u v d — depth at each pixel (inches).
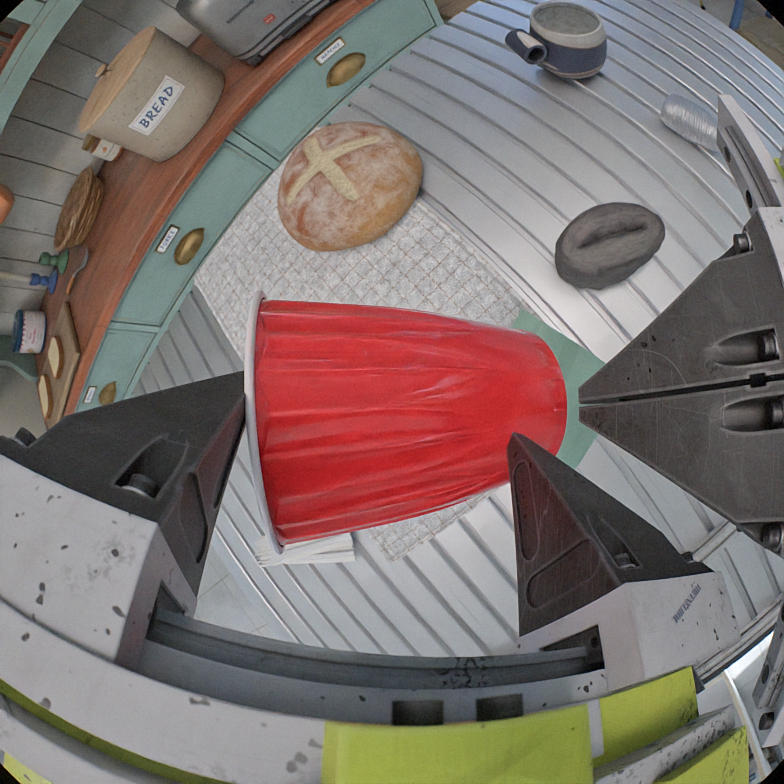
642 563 2.53
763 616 9.22
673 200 11.43
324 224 14.48
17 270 27.32
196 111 18.83
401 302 16.08
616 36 11.00
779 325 2.06
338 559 17.32
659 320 3.21
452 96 14.87
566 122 12.92
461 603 15.54
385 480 4.12
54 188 24.59
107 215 25.48
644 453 3.20
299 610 19.09
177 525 2.01
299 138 25.50
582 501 3.34
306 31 16.92
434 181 15.45
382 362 4.17
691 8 8.18
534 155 14.08
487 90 14.59
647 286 12.29
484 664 2.12
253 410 3.49
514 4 12.86
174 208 23.48
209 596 71.87
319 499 3.99
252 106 19.66
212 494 2.84
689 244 11.37
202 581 72.33
